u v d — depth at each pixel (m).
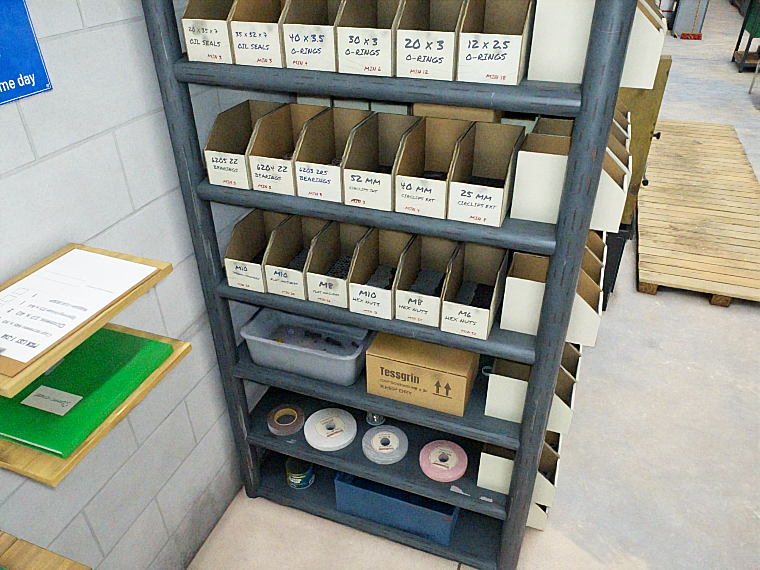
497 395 1.529
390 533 1.933
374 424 1.954
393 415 1.615
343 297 1.478
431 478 1.767
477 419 1.566
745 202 3.945
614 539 1.950
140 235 1.394
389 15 1.280
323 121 1.411
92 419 1.024
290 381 1.711
